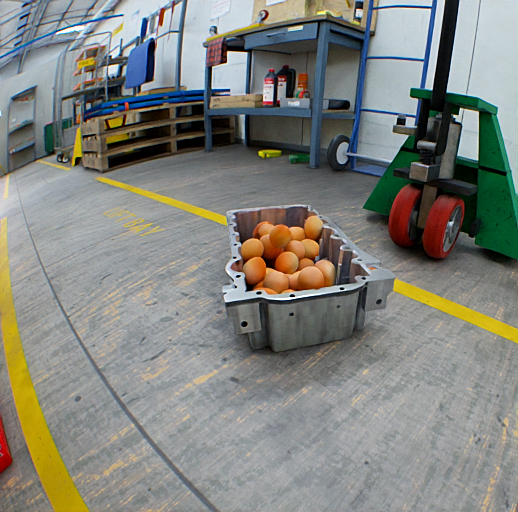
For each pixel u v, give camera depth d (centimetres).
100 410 37.1
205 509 30.1
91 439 33.1
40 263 67.5
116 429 35.4
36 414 32.6
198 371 46.5
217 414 40.9
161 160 190.5
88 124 156.3
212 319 57.0
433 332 61.1
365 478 36.4
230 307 43.5
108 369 43.3
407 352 55.7
